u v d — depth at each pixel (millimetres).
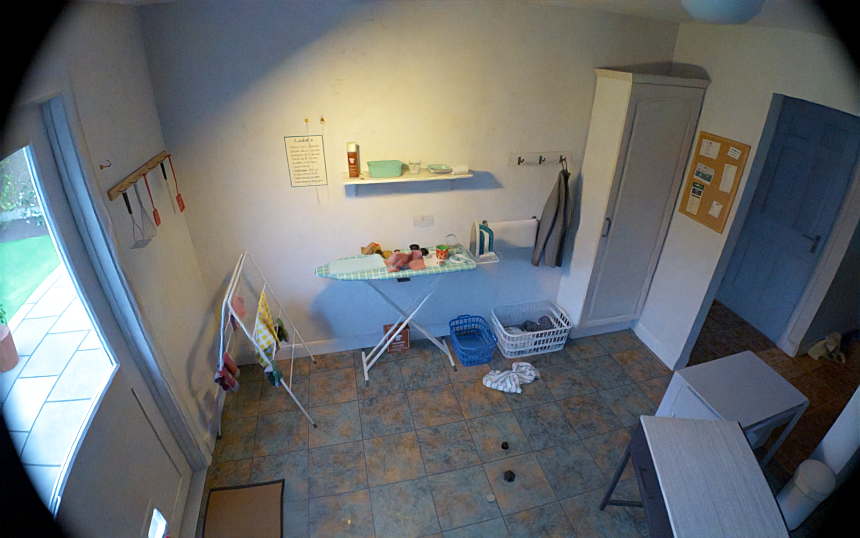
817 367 2975
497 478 2222
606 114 2533
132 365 1700
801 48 1752
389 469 2258
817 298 2857
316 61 2132
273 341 2336
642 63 2601
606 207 2661
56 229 1264
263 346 2305
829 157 2627
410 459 2320
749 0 909
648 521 1445
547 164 2786
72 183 1321
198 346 2353
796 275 3023
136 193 1680
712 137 2416
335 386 2806
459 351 2981
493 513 2040
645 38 2518
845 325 3197
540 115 2613
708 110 2427
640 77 2233
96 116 1425
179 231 2249
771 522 1215
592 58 2505
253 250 2567
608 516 2013
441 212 2777
